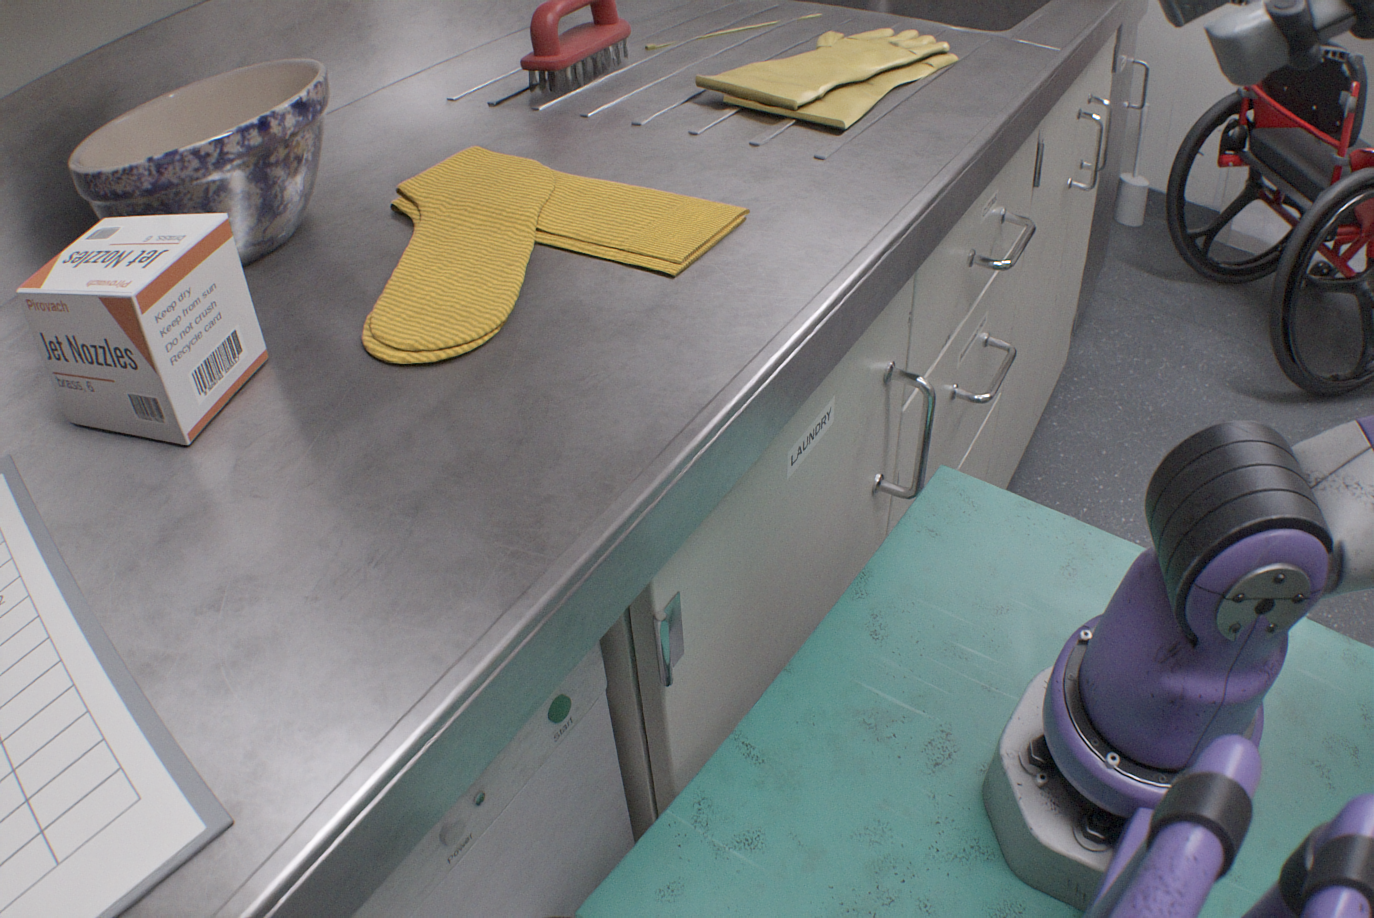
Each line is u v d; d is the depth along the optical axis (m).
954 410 0.965
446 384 0.463
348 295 0.542
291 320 0.524
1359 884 0.146
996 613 0.587
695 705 0.579
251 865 0.262
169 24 0.642
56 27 0.556
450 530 0.382
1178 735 0.358
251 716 0.309
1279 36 0.194
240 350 0.463
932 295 0.756
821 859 0.464
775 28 0.968
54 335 0.410
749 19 1.010
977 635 0.575
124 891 0.244
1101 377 1.980
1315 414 1.854
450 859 0.437
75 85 0.586
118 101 0.630
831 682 0.555
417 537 0.380
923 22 1.005
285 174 0.555
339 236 0.609
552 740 0.493
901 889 0.447
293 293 0.550
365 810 0.282
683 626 0.522
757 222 0.584
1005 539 0.638
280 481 0.411
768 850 0.471
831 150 0.670
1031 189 1.011
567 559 0.356
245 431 0.442
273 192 0.553
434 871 0.427
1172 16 0.239
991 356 1.063
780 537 0.613
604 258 0.555
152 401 0.418
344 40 0.818
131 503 0.403
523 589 0.356
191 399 0.429
